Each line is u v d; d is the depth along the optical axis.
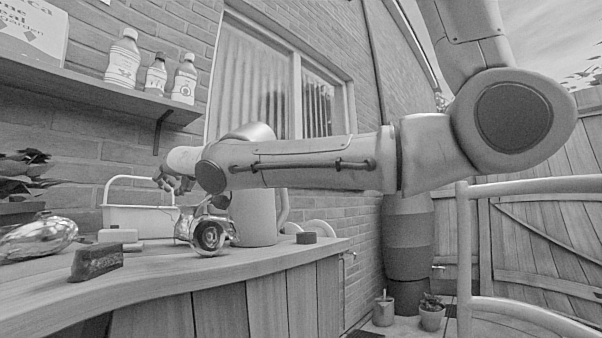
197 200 0.868
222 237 0.403
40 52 0.475
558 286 1.446
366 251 1.913
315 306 0.503
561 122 0.154
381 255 2.160
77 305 0.188
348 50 2.183
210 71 0.972
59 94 0.524
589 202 1.418
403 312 1.684
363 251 1.876
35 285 0.218
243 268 0.350
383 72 2.984
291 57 1.636
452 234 2.044
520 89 0.163
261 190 0.529
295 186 0.271
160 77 0.684
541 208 1.543
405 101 3.722
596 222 1.398
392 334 1.417
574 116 0.153
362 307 1.776
